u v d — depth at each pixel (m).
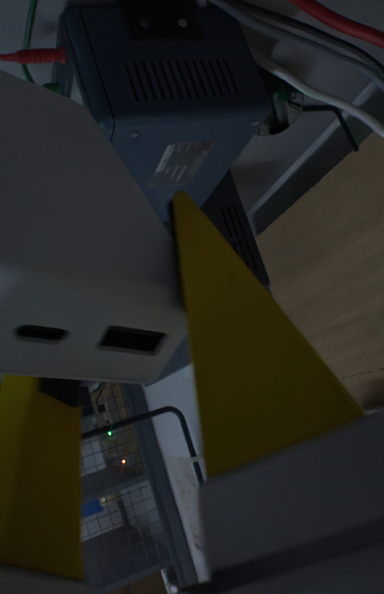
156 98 0.365
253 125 0.407
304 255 0.817
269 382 0.064
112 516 3.381
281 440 0.058
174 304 0.092
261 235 0.921
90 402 2.351
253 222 1.076
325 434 0.053
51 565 0.081
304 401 0.059
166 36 0.380
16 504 0.081
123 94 0.356
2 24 0.371
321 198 0.749
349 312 0.749
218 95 0.383
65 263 0.081
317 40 0.513
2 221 0.082
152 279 0.092
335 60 0.447
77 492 0.094
